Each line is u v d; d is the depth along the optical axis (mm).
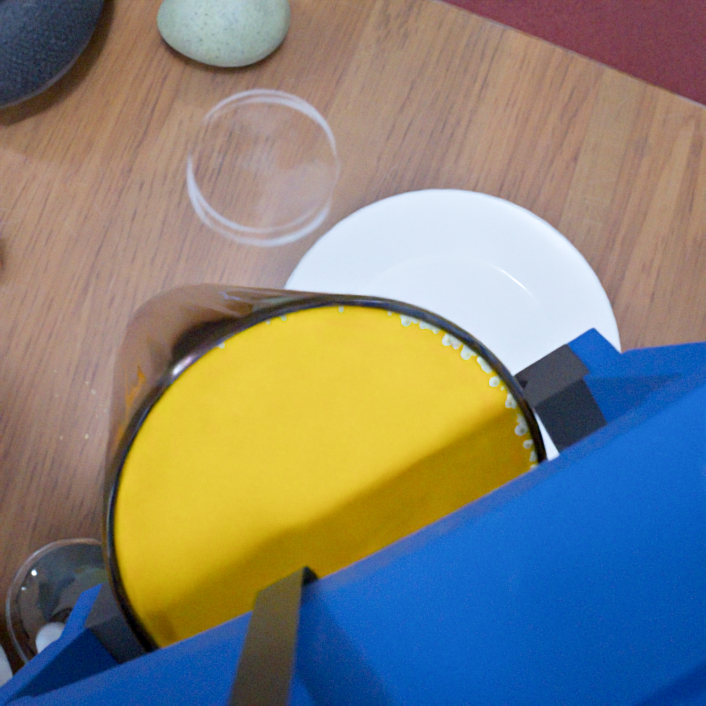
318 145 512
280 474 112
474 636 60
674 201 523
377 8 542
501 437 123
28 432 445
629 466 72
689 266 512
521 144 524
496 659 57
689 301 505
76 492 438
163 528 106
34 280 471
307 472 113
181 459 107
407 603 69
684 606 52
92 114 504
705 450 67
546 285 489
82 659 110
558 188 518
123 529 104
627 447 75
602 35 886
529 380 123
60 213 484
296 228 496
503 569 67
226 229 491
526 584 64
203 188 497
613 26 891
